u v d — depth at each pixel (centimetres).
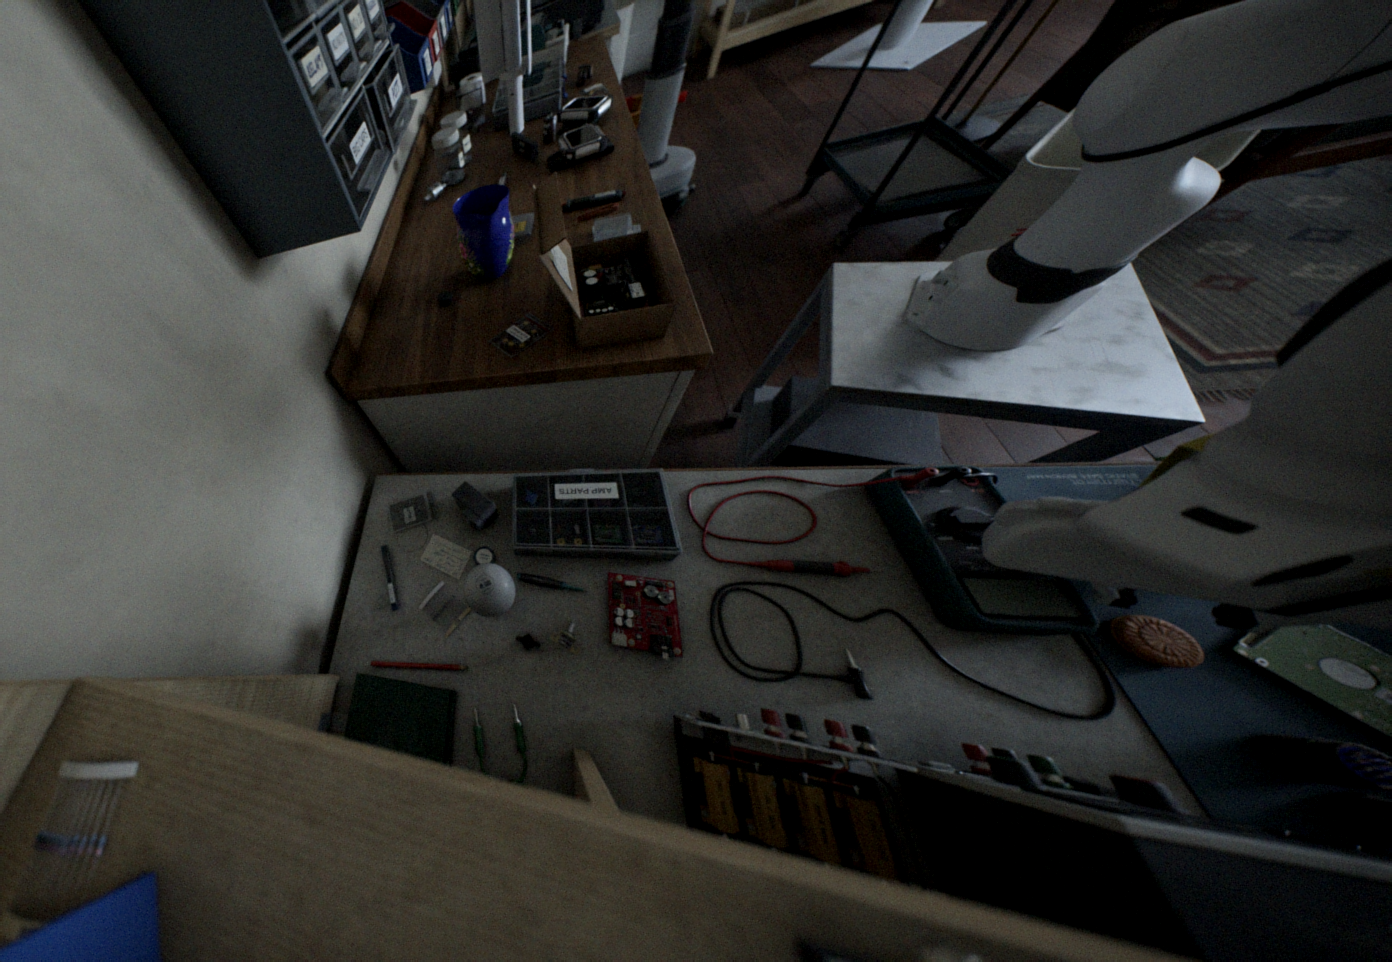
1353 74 33.4
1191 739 29.8
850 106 196.8
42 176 25.2
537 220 43.0
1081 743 31.3
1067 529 29.4
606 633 45.6
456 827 14.0
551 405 57.2
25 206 24.3
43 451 25.0
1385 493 19.0
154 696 21.1
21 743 20.6
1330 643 29.8
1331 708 28.5
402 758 16.8
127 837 17.3
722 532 47.5
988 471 42.5
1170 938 18.5
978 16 203.7
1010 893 24.9
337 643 55.2
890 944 10.1
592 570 49.8
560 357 50.4
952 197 127.7
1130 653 32.7
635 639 43.5
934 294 64.8
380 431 71.5
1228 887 18.3
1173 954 18.4
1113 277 61.2
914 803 31.3
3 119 23.4
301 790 16.2
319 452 55.9
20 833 18.9
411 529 61.4
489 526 57.5
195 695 30.8
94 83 28.2
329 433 58.6
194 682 30.7
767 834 30.7
